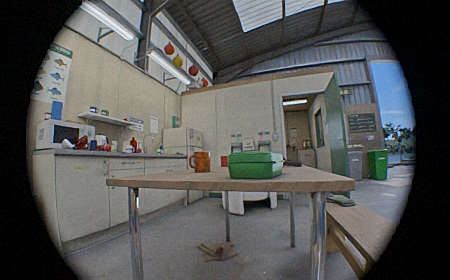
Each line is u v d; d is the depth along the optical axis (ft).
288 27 18.029
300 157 16.903
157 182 1.635
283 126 10.885
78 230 4.196
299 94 10.754
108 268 3.655
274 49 20.920
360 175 15.130
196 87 14.729
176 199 9.005
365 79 17.621
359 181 15.035
